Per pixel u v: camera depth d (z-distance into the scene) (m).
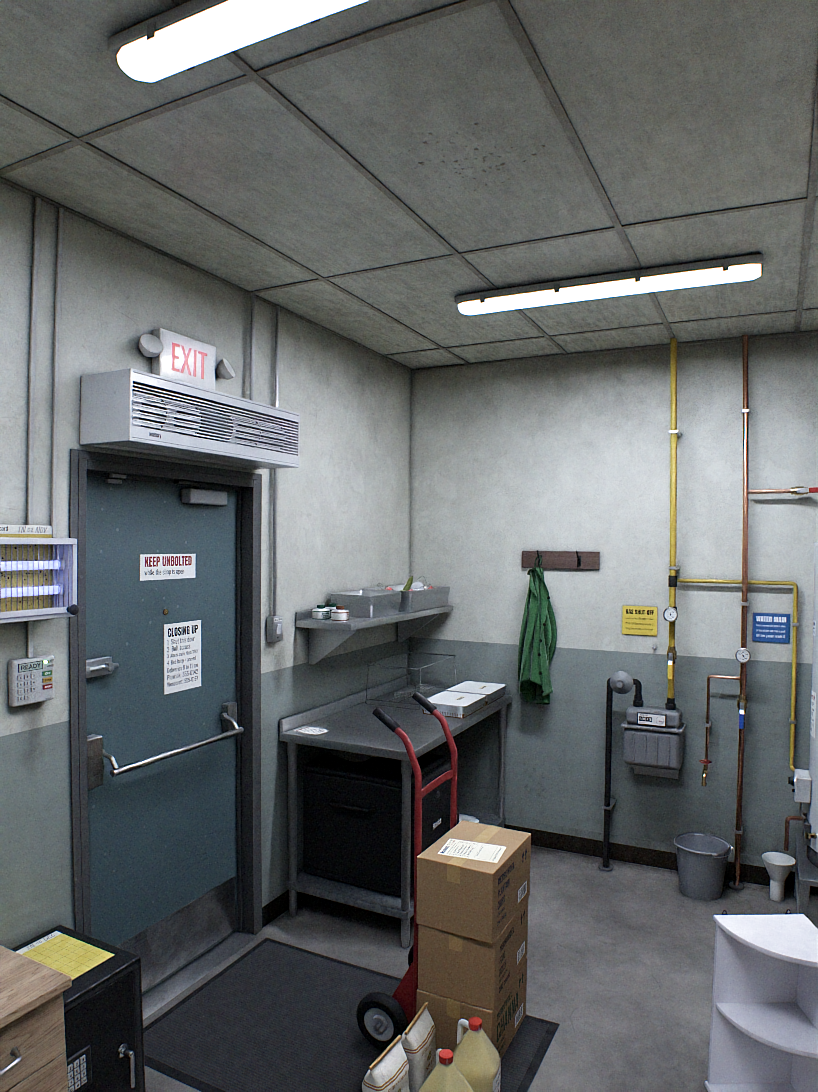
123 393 2.331
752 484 3.778
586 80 1.674
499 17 1.467
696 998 2.786
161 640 2.864
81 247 2.412
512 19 1.463
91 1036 2.005
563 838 4.224
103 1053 2.041
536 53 1.579
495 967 2.346
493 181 2.183
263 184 2.205
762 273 2.877
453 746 2.766
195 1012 2.674
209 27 1.400
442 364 4.506
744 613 3.717
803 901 3.118
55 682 2.349
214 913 3.134
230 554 3.231
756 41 1.509
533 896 3.664
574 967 3.022
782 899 3.567
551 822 4.256
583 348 4.085
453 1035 2.400
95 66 1.614
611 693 3.963
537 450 4.293
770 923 2.235
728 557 3.832
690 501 3.916
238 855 3.270
